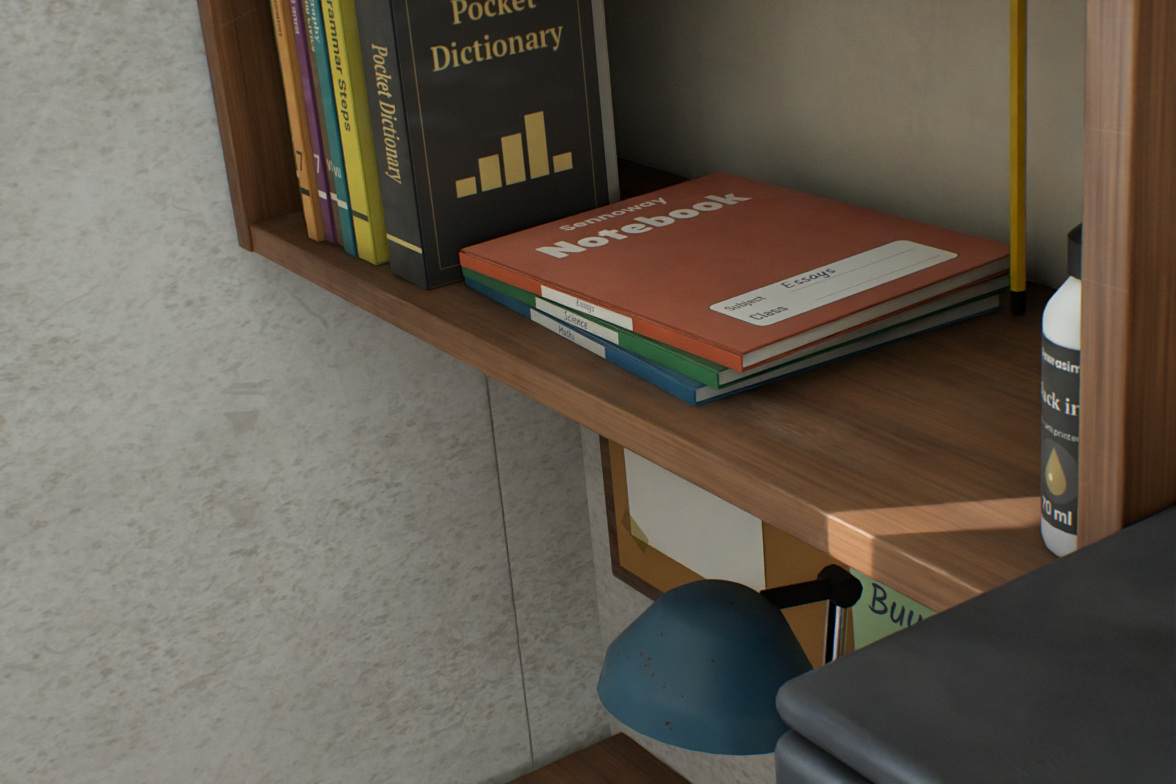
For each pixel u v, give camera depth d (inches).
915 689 17.44
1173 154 19.22
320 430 46.46
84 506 43.48
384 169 36.44
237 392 44.86
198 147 42.51
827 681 17.72
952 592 23.65
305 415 46.09
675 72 41.53
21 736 44.27
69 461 42.95
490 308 35.02
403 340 47.06
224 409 44.80
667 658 34.95
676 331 30.21
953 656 17.93
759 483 26.82
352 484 47.44
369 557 48.37
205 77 42.13
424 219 35.84
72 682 44.62
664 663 34.93
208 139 42.59
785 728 34.84
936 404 28.76
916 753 16.46
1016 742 16.47
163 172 42.22
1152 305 19.73
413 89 34.90
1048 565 19.49
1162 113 18.94
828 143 37.56
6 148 40.07
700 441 28.28
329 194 39.45
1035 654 17.82
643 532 48.43
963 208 34.65
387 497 48.15
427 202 35.77
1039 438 27.22
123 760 46.01
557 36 36.32
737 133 40.16
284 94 40.71
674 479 46.25
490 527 50.30
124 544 44.34
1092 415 20.45
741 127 39.97
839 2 36.00
